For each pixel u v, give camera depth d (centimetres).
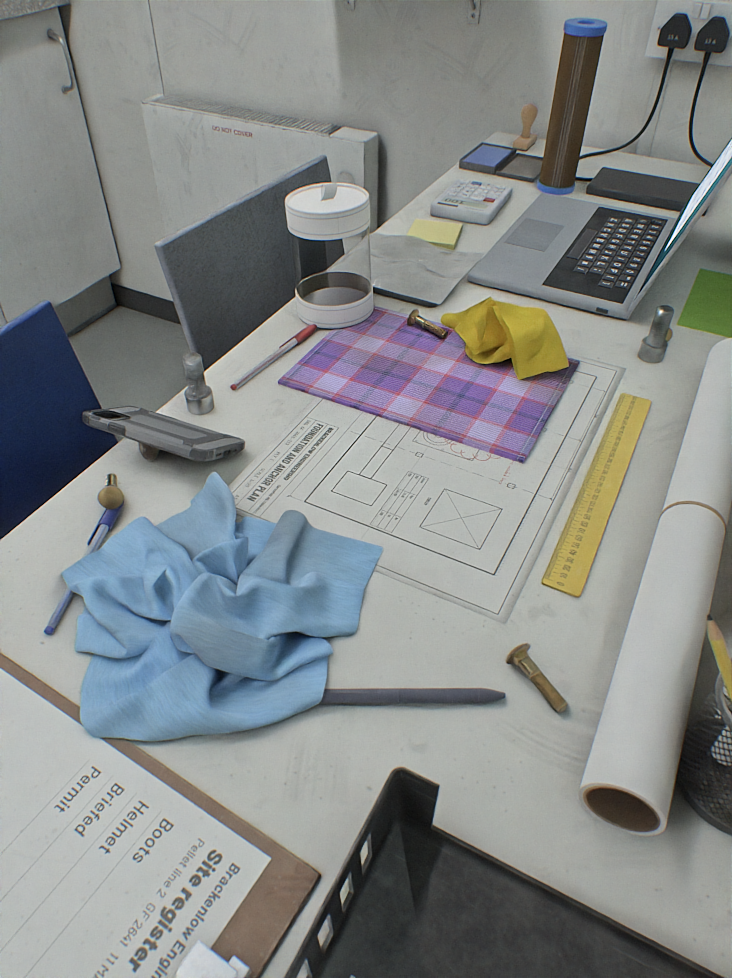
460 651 57.6
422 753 51.4
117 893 44.4
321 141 161.1
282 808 48.6
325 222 83.0
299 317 94.9
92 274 221.2
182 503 69.7
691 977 41.3
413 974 41.4
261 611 57.2
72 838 46.7
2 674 55.5
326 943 41.3
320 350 88.4
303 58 161.9
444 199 118.5
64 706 53.6
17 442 87.9
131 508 69.2
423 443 76.3
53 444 92.7
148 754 51.0
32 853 46.0
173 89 182.7
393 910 43.8
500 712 53.8
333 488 71.2
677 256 107.9
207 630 53.5
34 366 88.6
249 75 170.6
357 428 78.1
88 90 195.5
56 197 200.7
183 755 51.3
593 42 109.2
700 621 54.7
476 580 62.9
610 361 87.6
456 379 84.0
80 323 232.0
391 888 44.7
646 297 98.9
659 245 106.9
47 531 67.0
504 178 130.1
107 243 222.5
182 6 168.0
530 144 140.4
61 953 42.1
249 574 61.4
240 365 86.8
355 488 71.2
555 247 106.4
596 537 66.2
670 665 51.0
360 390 82.4
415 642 58.2
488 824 47.9
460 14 141.5
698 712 48.9
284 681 55.3
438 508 69.2
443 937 42.8
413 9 145.0
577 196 124.2
